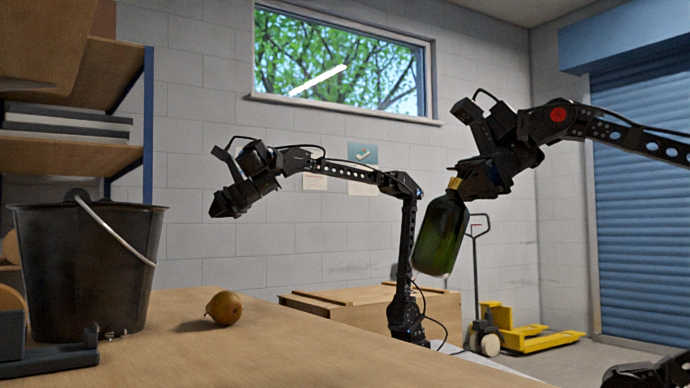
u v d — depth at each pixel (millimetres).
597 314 4398
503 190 778
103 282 915
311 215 3539
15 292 723
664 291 3948
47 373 715
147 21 2980
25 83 1210
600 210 4416
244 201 1082
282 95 3553
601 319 4376
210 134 3156
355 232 3747
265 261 3315
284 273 3389
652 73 4062
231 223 3198
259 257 3293
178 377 687
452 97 4443
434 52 4382
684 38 3710
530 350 3922
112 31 1871
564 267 4755
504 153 807
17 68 1124
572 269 4685
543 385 630
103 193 2784
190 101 3097
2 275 2498
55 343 901
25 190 2576
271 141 3397
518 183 4900
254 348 846
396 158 4024
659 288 3980
